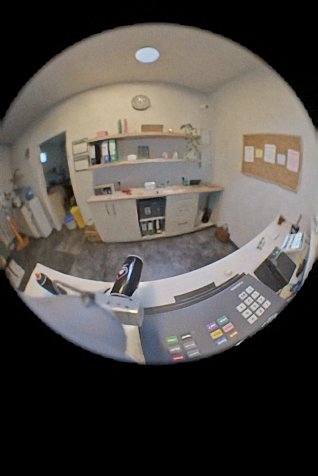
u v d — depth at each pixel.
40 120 0.697
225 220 1.536
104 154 1.137
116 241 1.570
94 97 0.932
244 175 1.076
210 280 0.288
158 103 1.189
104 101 1.013
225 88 0.776
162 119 1.306
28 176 1.007
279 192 0.547
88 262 1.087
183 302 0.179
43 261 0.726
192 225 1.643
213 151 1.632
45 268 0.218
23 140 0.634
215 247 1.345
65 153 3.457
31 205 0.978
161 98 1.157
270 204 0.679
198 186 1.563
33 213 1.011
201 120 1.385
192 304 0.160
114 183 1.542
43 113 0.658
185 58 0.408
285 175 0.438
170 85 1.060
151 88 1.054
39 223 1.144
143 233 1.596
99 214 1.270
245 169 1.030
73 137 1.119
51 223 1.522
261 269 0.189
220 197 1.575
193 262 1.161
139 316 0.063
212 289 0.199
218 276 0.294
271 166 0.613
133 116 1.218
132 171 1.530
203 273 0.330
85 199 1.532
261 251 0.317
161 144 1.455
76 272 0.856
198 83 0.934
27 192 1.097
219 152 1.518
